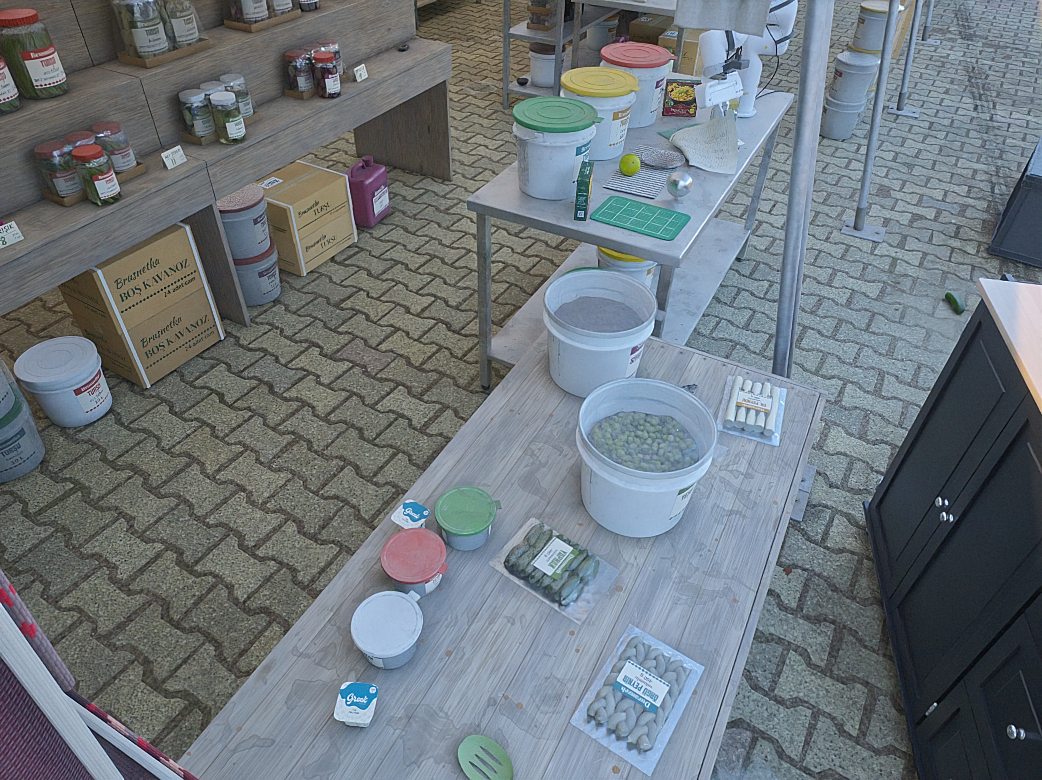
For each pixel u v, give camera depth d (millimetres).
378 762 1129
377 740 1154
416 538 1366
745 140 2593
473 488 1461
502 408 1755
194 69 2612
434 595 1357
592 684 1230
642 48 2631
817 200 3996
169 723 1775
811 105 1618
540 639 1293
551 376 1850
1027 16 7140
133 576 2092
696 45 4616
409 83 3427
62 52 2407
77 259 2224
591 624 1317
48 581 2073
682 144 2470
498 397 1785
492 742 1136
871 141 3450
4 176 2157
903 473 1994
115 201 2283
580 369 1723
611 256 2711
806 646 1960
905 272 3437
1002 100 5279
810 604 2058
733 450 1660
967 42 6414
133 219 2352
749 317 3136
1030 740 1271
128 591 2054
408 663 1254
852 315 3156
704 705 1207
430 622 1315
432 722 1178
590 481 1431
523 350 2637
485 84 5351
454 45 6087
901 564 1899
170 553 2151
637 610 1340
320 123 2979
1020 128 4865
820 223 3793
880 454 2514
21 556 2137
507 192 2246
